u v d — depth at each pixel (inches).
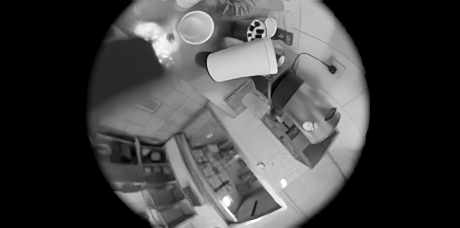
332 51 8.10
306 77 19.60
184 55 9.43
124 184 16.78
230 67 9.02
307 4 5.25
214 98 18.03
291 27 12.29
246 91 22.36
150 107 41.26
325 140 20.24
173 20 5.80
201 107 66.28
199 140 102.68
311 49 12.38
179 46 8.30
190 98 54.88
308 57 14.64
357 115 7.63
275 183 31.66
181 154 59.26
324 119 10.80
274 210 24.78
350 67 6.07
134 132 42.45
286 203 24.28
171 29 6.42
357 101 6.95
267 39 6.65
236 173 133.07
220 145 145.19
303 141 34.47
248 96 23.03
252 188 112.30
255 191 106.73
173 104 50.13
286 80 16.20
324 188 18.19
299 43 14.00
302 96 13.95
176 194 47.16
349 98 9.04
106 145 20.64
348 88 8.48
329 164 22.88
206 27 7.30
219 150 153.27
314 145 25.54
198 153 102.08
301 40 12.92
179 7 5.01
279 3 8.22
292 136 24.13
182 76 11.25
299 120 14.99
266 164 37.96
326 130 10.31
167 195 43.27
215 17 7.67
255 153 42.32
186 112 60.94
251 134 46.89
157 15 4.47
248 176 123.92
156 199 33.33
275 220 20.59
